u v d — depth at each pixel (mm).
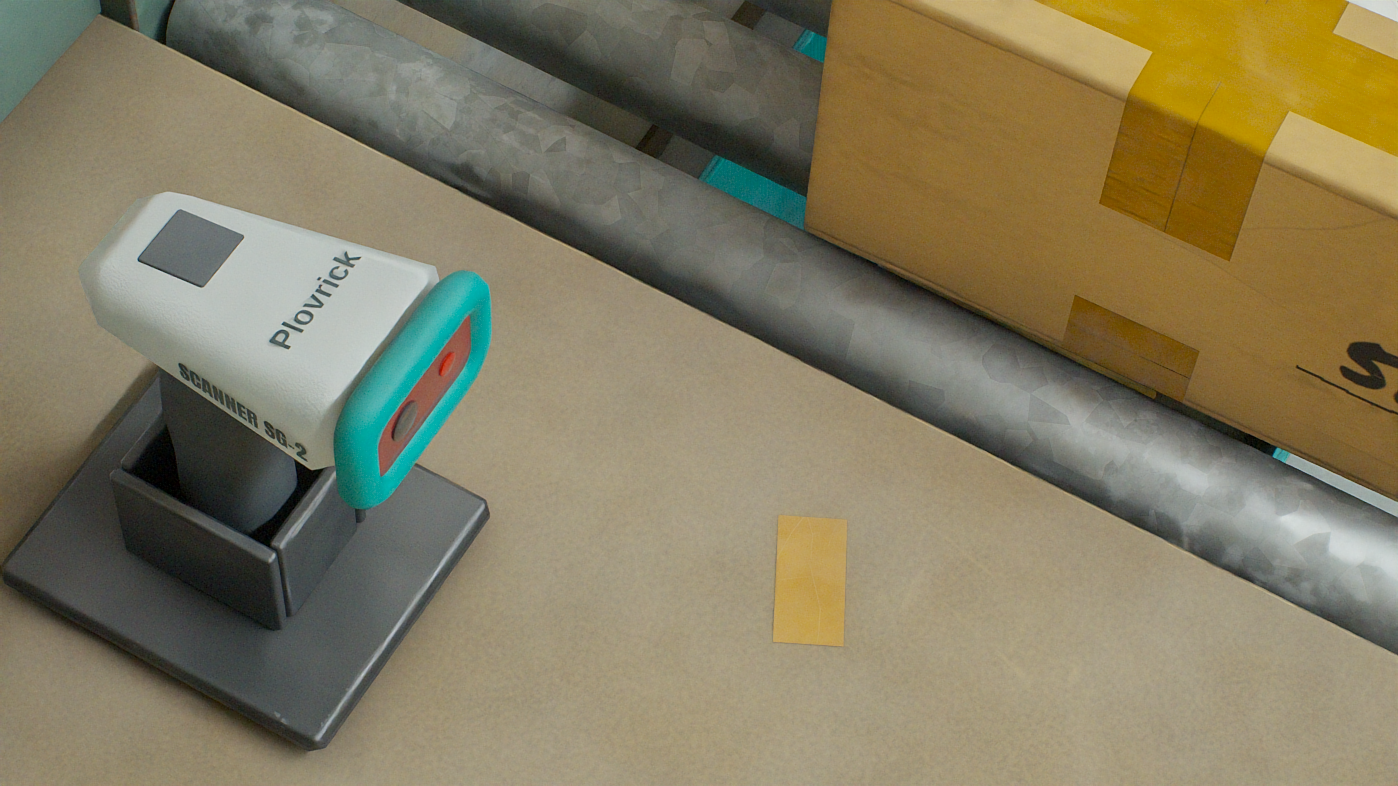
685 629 1025
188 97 1139
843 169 1075
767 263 1110
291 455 876
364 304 868
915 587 1038
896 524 1052
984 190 1044
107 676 1006
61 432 1057
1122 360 1080
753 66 1160
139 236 891
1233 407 1069
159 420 988
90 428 1058
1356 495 1833
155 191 1114
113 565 1013
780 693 1014
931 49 1000
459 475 1054
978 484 1062
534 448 1062
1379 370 1013
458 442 1062
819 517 1052
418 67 1152
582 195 1127
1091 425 1079
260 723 990
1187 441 1076
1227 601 1041
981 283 1086
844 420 1074
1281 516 1062
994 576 1042
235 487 964
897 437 1071
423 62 1154
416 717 1003
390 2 1547
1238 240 997
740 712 1009
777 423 1072
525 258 1106
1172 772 1005
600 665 1017
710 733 1005
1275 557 1061
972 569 1043
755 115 1156
